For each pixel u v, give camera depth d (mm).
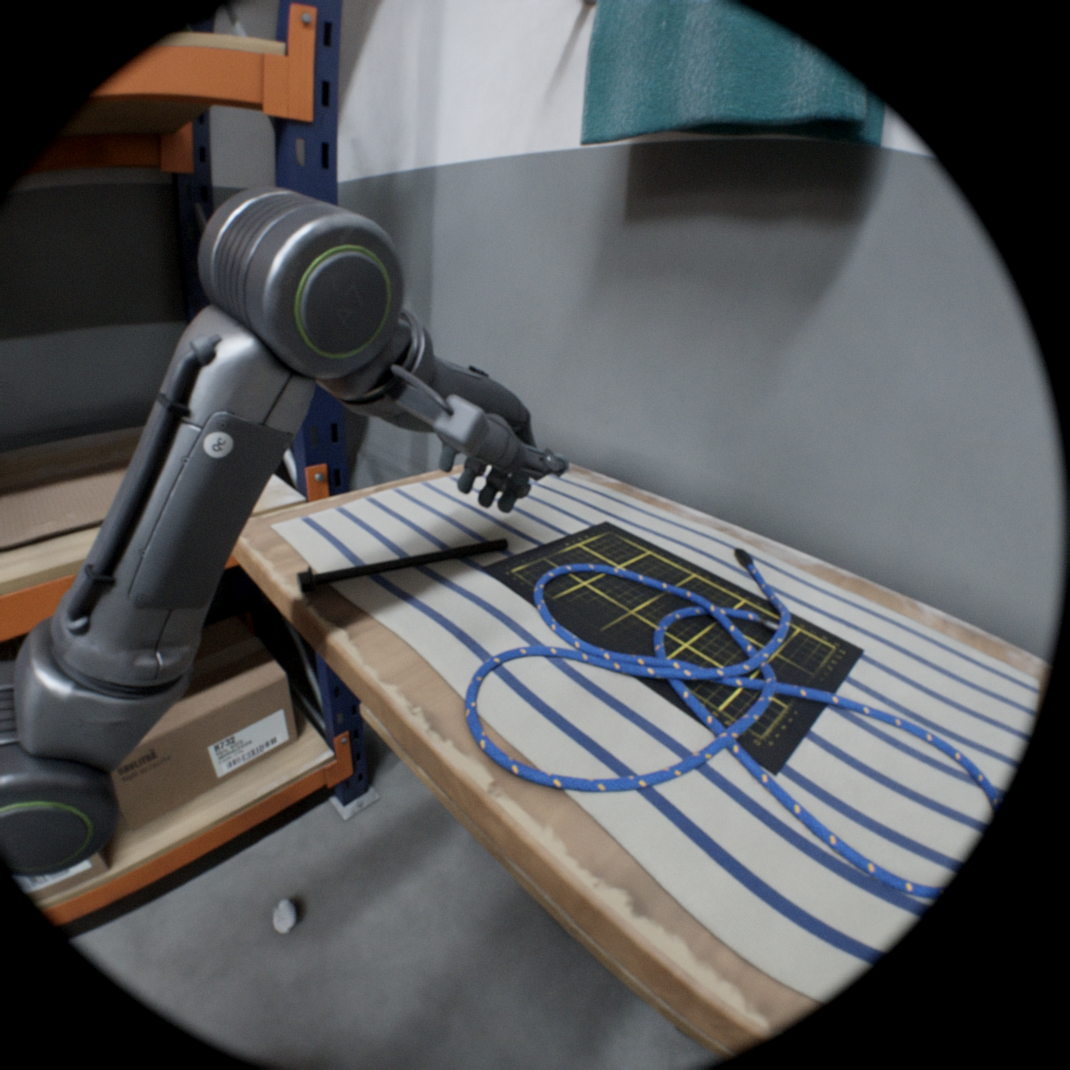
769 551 527
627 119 421
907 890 203
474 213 736
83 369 966
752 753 287
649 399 620
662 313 576
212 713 896
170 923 873
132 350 1019
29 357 887
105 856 796
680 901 212
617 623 394
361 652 349
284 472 1386
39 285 850
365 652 349
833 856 229
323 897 969
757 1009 168
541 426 758
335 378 257
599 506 597
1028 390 344
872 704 328
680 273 547
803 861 228
